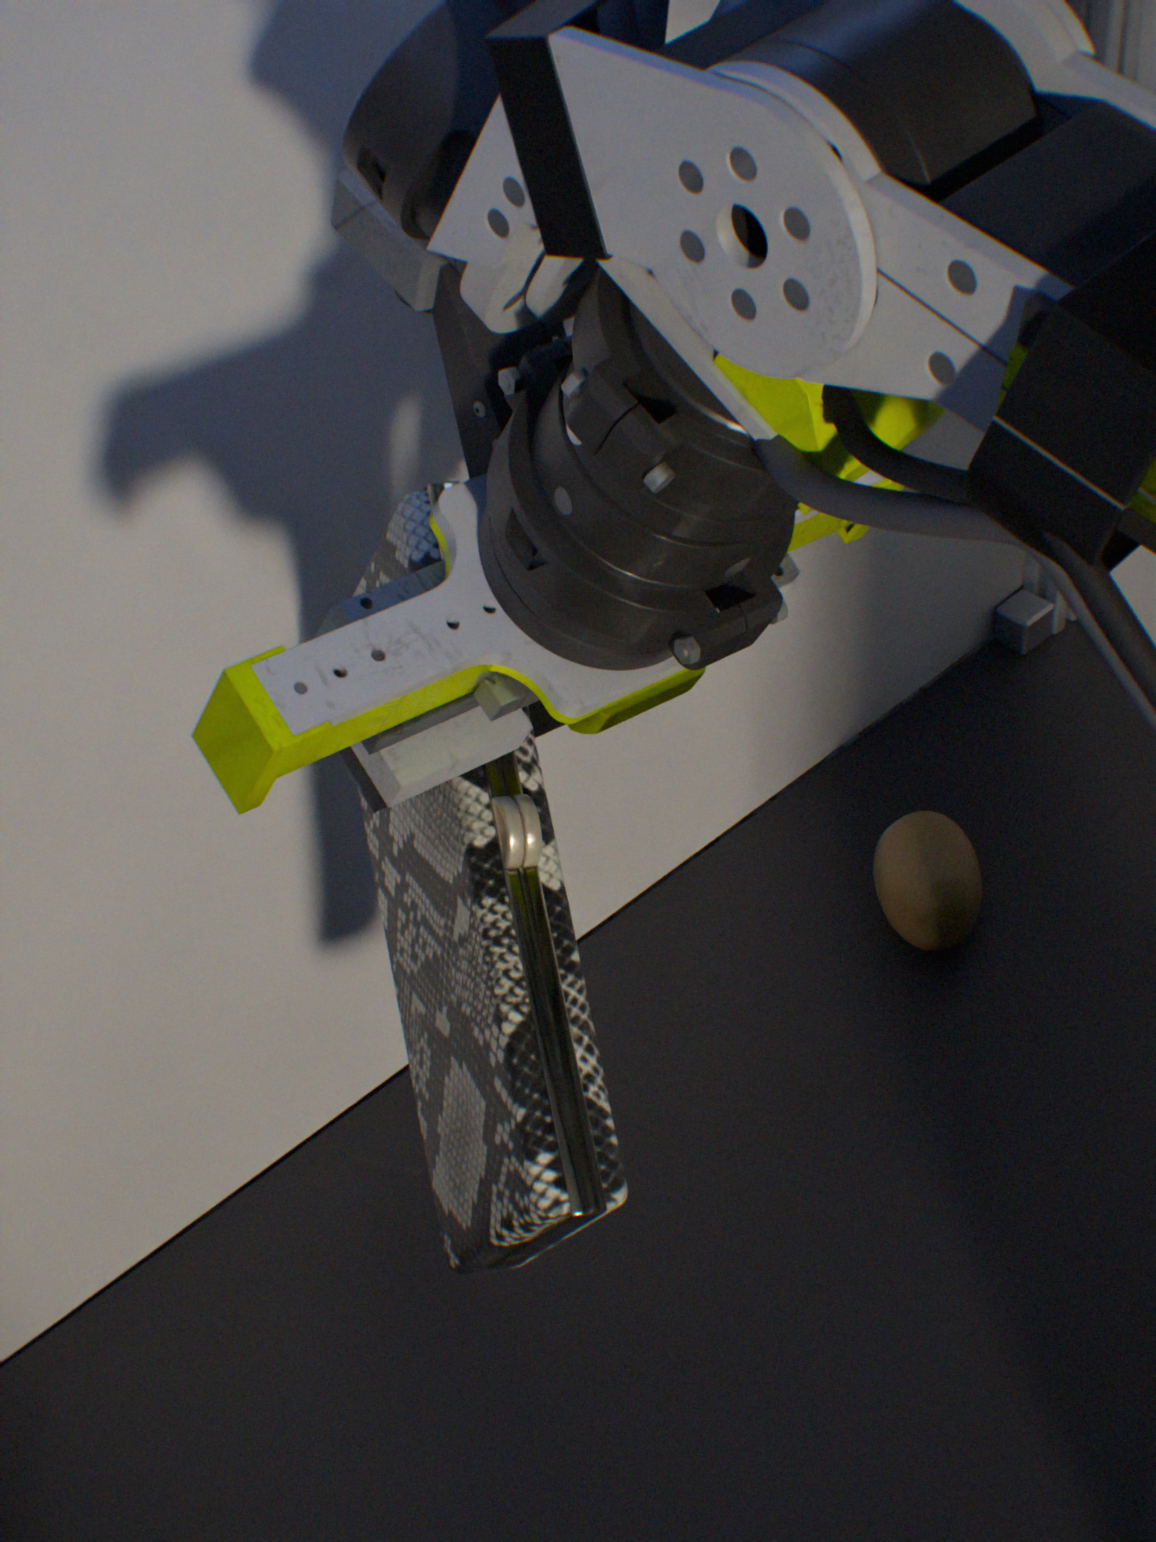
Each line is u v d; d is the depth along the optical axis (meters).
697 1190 0.954
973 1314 0.910
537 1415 0.888
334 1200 0.958
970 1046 0.998
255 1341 0.915
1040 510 0.444
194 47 0.709
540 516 0.571
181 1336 0.917
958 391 0.462
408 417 0.837
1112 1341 0.899
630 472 0.526
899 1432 0.877
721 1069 0.995
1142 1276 0.918
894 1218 0.941
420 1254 0.939
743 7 0.528
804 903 1.057
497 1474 0.872
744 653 1.037
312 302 0.784
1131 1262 0.923
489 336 0.603
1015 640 1.158
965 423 1.074
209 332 0.761
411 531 0.690
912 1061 0.994
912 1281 0.921
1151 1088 0.979
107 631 0.787
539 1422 0.886
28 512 0.744
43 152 0.690
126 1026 0.877
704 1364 0.900
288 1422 0.890
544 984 0.657
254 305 0.768
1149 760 1.109
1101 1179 0.950
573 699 0.599
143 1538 0.860
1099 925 1.041
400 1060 0.999
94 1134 0.891
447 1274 0.932
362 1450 0.881
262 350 0.779
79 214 0.708
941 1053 0.996
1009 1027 1.004
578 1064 0.654
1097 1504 0.854
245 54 0.723
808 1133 0.971
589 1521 0.858
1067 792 1.097
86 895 0.834
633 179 0.486
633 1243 0.938
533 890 0.664
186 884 0.865
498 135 0.507
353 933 0.941
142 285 0.735
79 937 0.840
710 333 0.493
